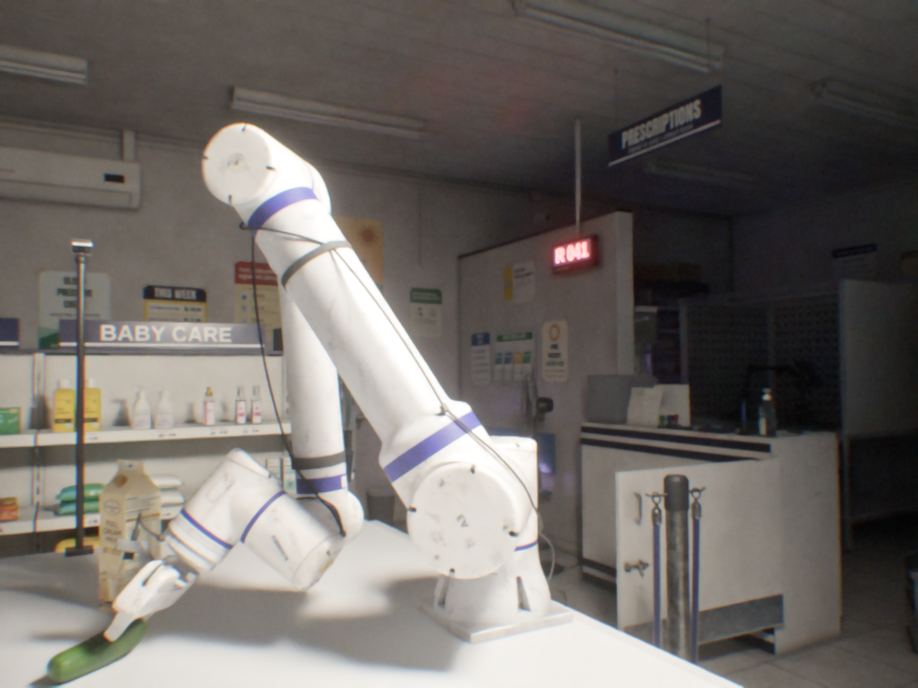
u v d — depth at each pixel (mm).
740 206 7357
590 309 4633
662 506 2745
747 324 6422
